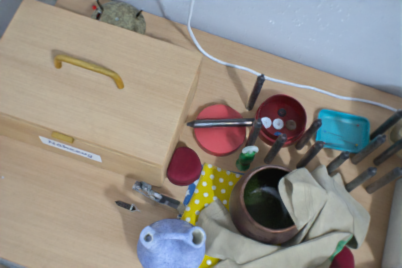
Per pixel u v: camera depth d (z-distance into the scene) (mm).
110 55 654
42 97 622
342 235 646
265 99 770
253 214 689
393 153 689
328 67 789
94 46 657
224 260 657
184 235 545
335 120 763
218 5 739
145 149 607
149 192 647
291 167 730
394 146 676
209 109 737
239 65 790
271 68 793
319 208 623
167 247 586
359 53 732
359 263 683
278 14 712
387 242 679
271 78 780
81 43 657
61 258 651
